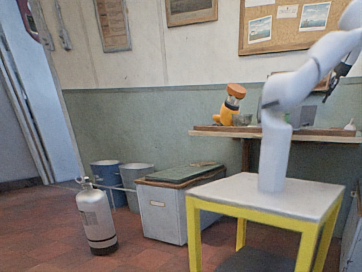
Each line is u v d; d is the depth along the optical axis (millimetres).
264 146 772
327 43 711
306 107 1040
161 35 1764
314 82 715
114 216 2216
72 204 2505
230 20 1552
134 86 2036
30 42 2726
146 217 1699
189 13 1624
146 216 1695
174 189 1484
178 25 1678
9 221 2076
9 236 1820
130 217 2199
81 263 1501
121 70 2021
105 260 1536
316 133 1078
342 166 1651
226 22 1566
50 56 2253
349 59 1079
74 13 1978
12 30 2580
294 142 1691
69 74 2262
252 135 1199
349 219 1593
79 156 2691
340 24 816
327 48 709
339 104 1505
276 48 1499
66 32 2067
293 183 934
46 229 1943
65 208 2393
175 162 2205
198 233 892
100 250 1561
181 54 1765
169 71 1856
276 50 1503
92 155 2609
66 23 2046
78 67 2186
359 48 1051
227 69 1681
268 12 1448
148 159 2318
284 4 1404
